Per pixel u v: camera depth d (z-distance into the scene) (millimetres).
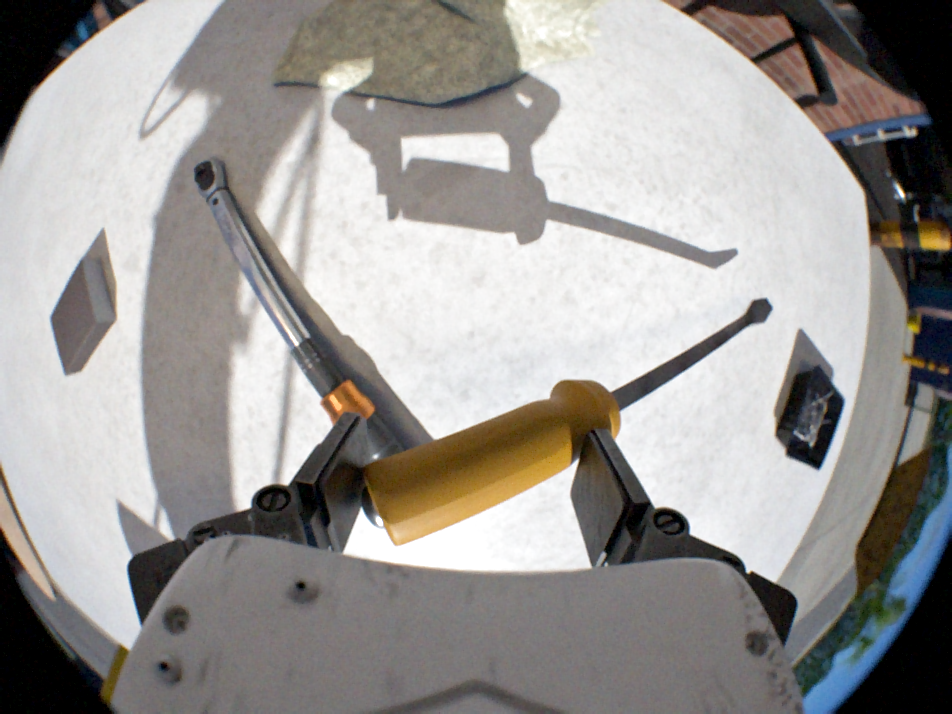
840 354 291
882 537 2130
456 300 213
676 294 233
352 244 199
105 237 160
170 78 144
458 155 198
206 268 185
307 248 195
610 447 96
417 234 203
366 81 170
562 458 110
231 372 199
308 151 184
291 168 184
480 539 242
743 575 50
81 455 178
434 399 220
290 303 199
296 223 191
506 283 215
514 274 215
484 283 213
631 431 244
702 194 224
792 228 244
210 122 165
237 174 178
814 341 273
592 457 100
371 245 200
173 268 180
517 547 248
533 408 117
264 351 201
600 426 115
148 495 199
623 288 226
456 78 165
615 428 118
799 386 259
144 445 193
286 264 194
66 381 166
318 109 179
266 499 66
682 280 232
